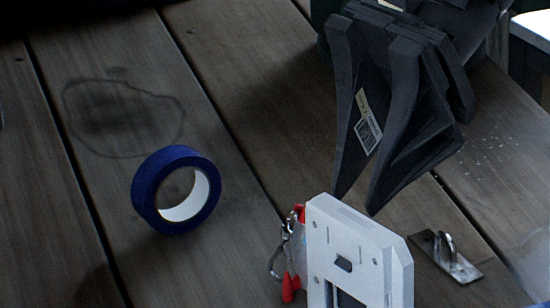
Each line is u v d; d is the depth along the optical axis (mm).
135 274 929
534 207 1008
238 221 987
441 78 885
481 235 986
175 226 964
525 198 1019
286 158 1064
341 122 916
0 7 1268
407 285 739
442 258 946
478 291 918
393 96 886
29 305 898
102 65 1195
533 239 972
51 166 1048
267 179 1037
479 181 1038
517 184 1035
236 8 1301
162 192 1019
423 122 917
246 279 926
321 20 1197
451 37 875
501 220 993
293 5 1309
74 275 927
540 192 1026
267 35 1251
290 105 1137
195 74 1197
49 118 1113
